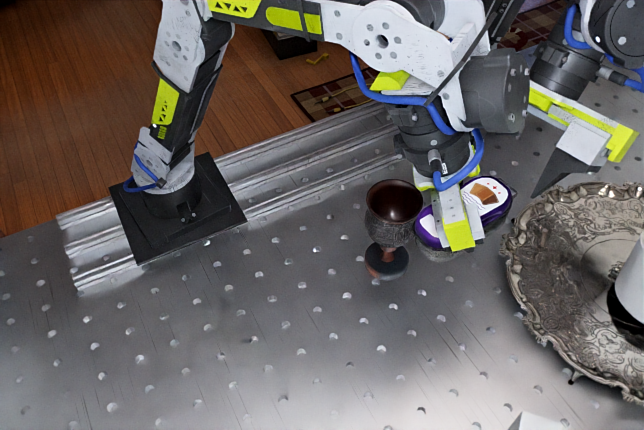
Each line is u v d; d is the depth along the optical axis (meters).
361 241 0.881
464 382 0.728
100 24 2.706
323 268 0.849
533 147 1.015
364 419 0.698
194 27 0.522
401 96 0.442
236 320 0.793
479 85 0.413
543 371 0.735
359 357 0.753
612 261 0.823
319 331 0.780
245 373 0.741
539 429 0.554
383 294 0.817
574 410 0.701
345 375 0.737
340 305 0.806
